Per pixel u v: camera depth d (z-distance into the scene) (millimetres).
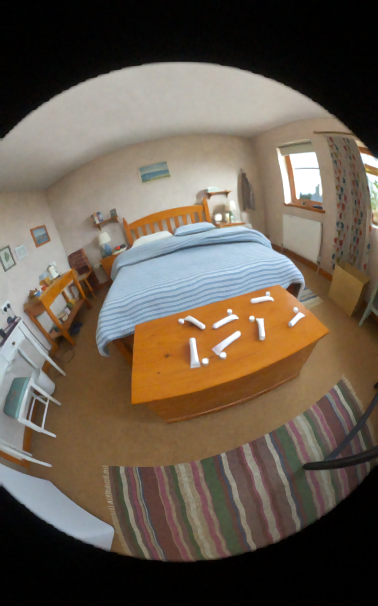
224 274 915
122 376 1174
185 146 1555
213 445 653
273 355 528
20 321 823
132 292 958
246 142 1471
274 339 583
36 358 1238
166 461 615
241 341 625
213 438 688
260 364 518
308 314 620
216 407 766
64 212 1834
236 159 1736
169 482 497
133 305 914
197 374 558
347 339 810
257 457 515
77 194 1721
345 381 589
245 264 936
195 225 2103
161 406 624
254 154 1637
